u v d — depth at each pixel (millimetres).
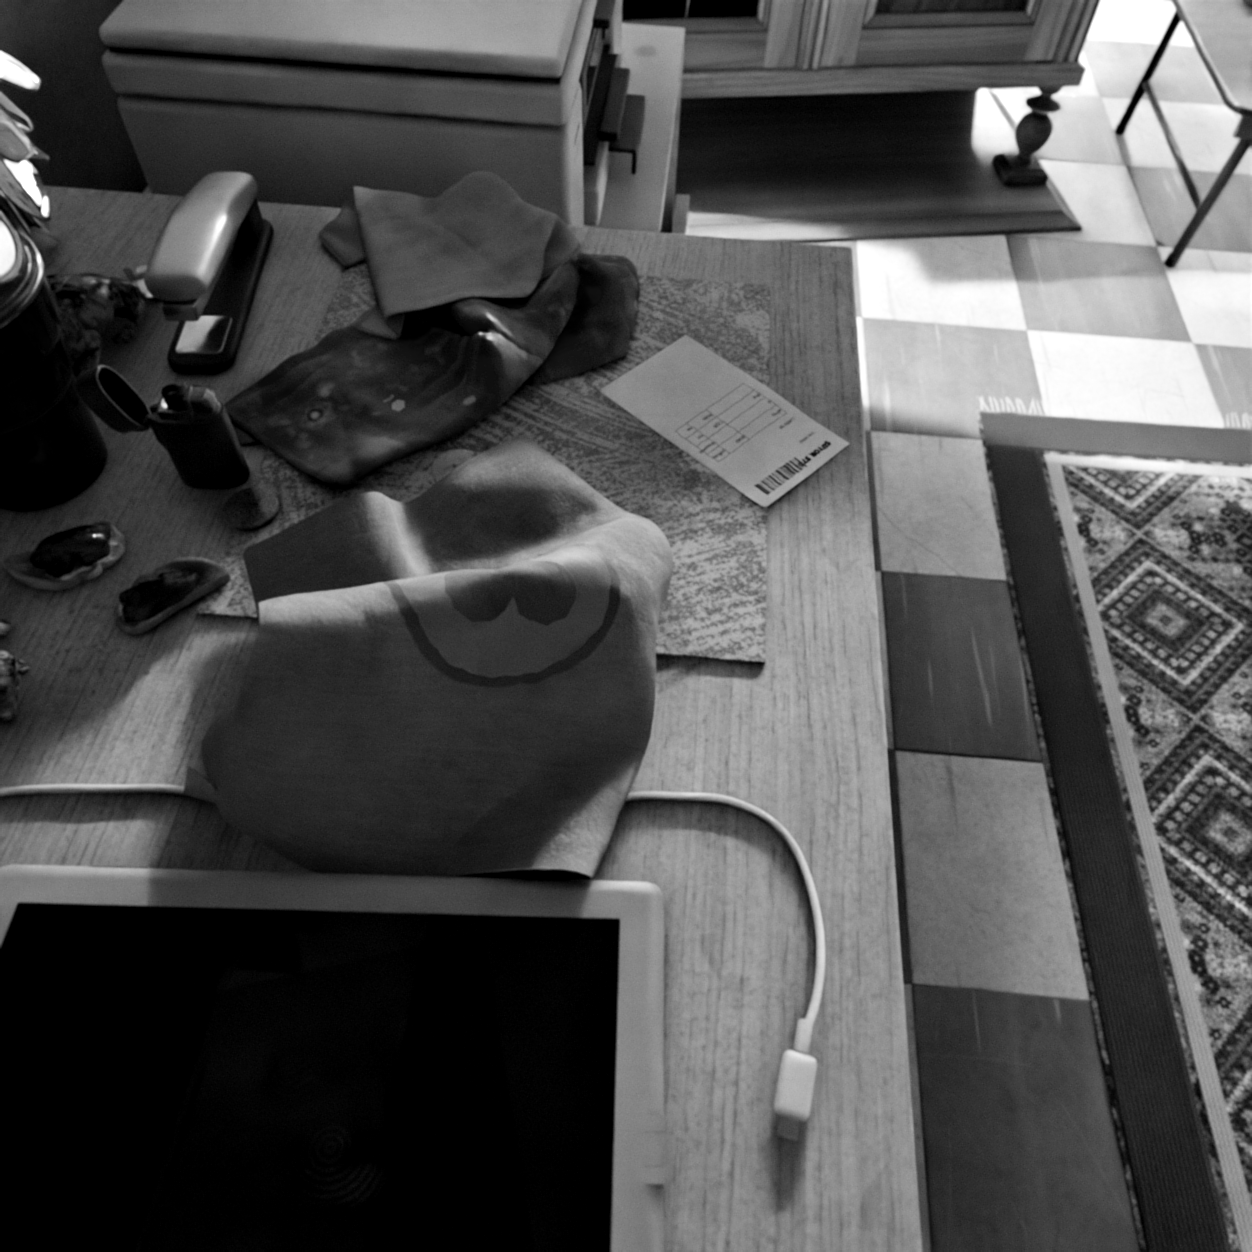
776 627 482
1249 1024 1102
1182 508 1560
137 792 422
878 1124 355
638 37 1117
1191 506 1563
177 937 370
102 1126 332
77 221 662
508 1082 344
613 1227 320
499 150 737
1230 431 1665
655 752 440
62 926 371
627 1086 344
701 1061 365
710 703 456
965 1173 1011
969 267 1924
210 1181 324
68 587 480
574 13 735
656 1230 321
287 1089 340
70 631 469
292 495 521
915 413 1676
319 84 709
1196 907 1180
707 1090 360
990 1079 1064
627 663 430
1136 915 1170
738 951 389
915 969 1131
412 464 536
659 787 430
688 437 553
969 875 1198
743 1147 349
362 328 589
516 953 370
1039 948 1149
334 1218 319
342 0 731
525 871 406
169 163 769
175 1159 327
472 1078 344
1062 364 1761
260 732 376
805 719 452
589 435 553
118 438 545
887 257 1936
